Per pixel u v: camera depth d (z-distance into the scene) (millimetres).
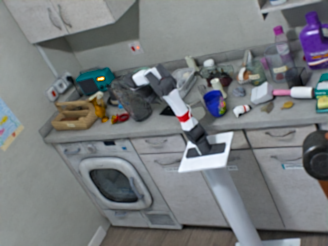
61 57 3324
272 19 2629
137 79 2282
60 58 3315
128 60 3261
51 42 3258
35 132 3076
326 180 1086
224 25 2777
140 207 3152
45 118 3156
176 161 2721
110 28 3142
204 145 2208
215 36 2851
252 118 2309
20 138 2973
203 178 2740
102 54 3324
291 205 2586
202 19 2811
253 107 2382
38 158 3078
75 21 2781
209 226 3142
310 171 1085
